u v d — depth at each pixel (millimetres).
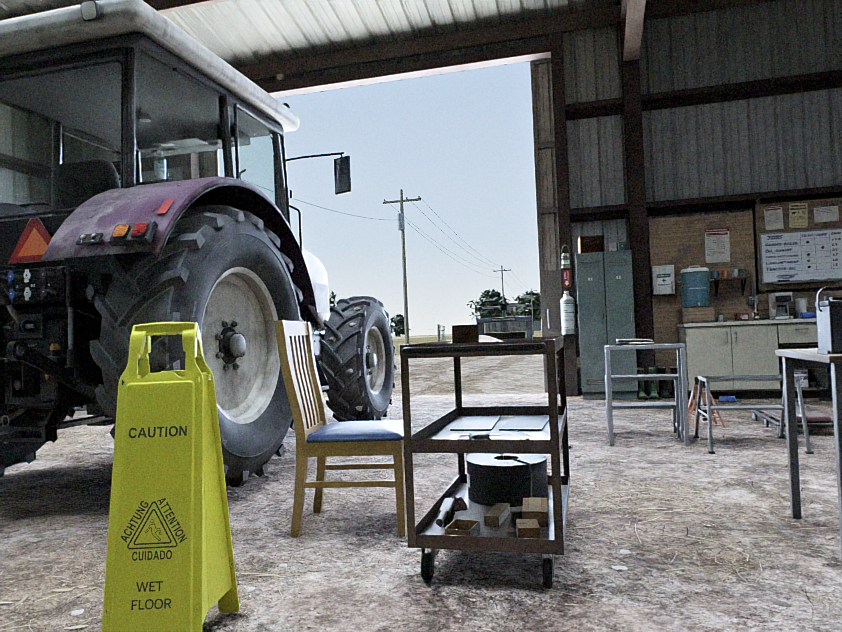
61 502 3774
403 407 2339
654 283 8130
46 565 2682
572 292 8519
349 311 5894
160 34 3662
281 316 4224
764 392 7434
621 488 3572
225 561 2068
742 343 7444
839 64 7928
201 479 1837
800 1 8058
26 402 3577
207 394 1994
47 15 3571
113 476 1836
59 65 3752
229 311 3840
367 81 9380
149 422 1860
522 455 3026
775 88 8087
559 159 8579
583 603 2100
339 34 9148
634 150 8243
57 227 3682
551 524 2527
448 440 2299
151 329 1944
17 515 3516
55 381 3458
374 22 8881
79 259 3641
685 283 7868
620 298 7928
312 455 2932
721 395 7550
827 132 7954
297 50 9510
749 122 8208
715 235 8066
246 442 3650
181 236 3241
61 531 3173
